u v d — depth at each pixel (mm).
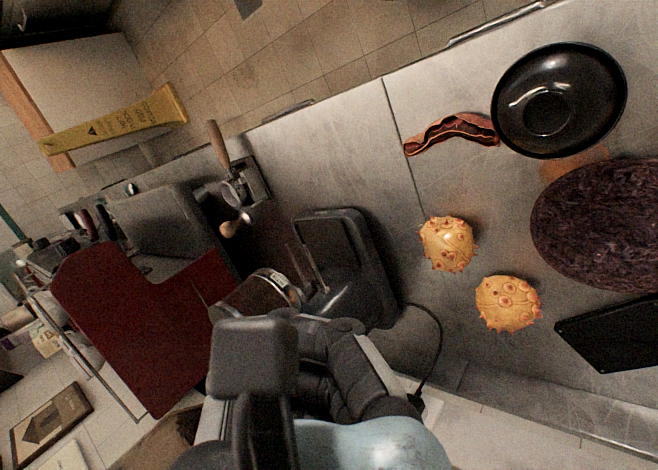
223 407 170
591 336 502
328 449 106
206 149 928
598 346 503
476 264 582
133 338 851
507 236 521
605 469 445
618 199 389
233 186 798
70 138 2116
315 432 112
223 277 1031
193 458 118
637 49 336
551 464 472
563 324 524
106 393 1175
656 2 313
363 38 1432
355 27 1429
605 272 437
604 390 555
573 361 563
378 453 108
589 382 565
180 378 930
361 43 1448
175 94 2494
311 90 1739
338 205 719
